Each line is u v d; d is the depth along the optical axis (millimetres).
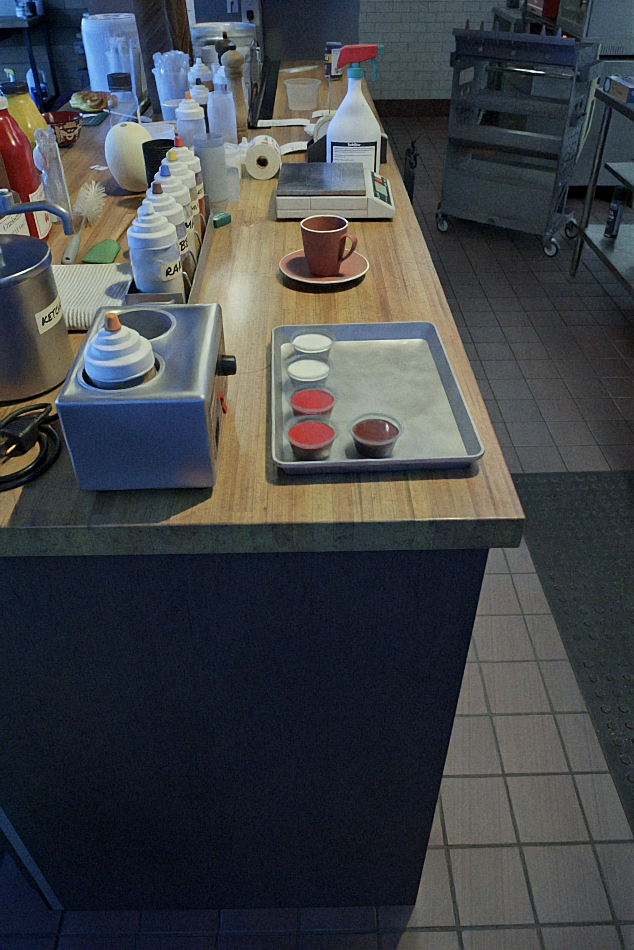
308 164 1540
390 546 767
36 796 1115
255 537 755
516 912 1406
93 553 767
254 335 1064
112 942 1369
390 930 1385
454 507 759
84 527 743
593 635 1931
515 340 3253
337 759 1056
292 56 2975
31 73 6207
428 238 4249
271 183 1646
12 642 872
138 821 1172
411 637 878
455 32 3591
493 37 3501
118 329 705
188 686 935
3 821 1172
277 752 1041
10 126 1242
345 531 752
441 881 1454
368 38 6306
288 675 923
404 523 746
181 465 748
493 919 1397
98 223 1449
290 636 873
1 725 987
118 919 1401
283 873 1310
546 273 3840
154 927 1390
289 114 2196
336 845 1239
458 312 3478
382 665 913
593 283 3739
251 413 902
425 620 858
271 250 1325
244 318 1108
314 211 1424
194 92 1838
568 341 3244
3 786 1094
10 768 1060
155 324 857
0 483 797
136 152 1504
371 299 1157
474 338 3270
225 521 745
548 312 3474
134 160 1512
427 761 1065
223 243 1355
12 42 6267
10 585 808
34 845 1224
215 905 1402
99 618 846
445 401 917
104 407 699
